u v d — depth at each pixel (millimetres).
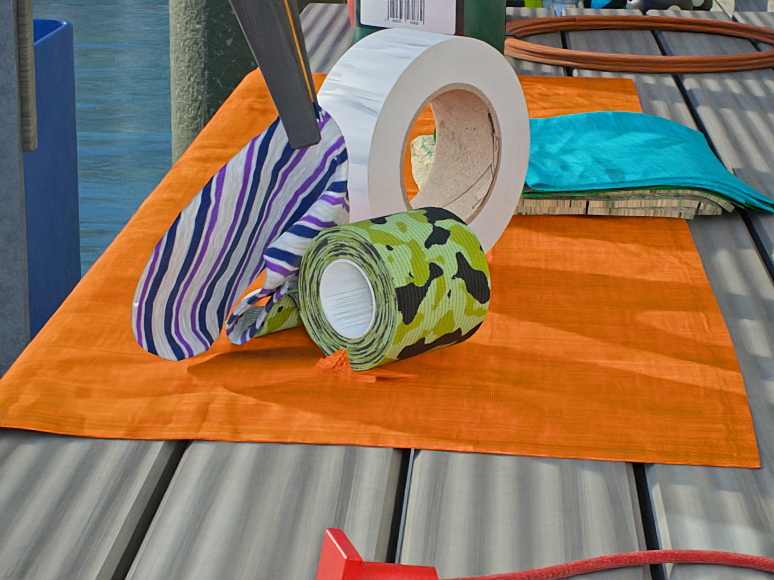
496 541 591
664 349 779
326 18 1719
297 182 772
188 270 753
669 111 1297
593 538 594
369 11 1457
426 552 582
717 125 1250
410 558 578
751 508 619
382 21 1450
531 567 572
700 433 684
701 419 698
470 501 622
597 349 778
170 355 752
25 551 579
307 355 765
